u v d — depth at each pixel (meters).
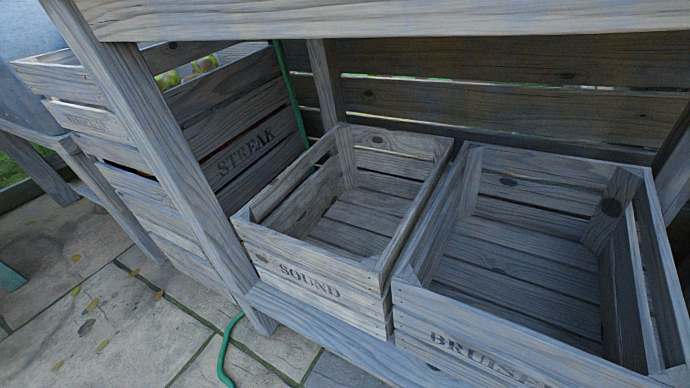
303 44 0.935
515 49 0.663
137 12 0.296
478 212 0.762
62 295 1.034
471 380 0.471
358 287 0.479
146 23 0.299
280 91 0.852
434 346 0.481
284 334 0.815
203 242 0.595
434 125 0.876
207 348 0.813
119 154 0.637
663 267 0.383
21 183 1.513
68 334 0.907
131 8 0.297
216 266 0.650
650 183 0.496
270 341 0.804
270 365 0.760
